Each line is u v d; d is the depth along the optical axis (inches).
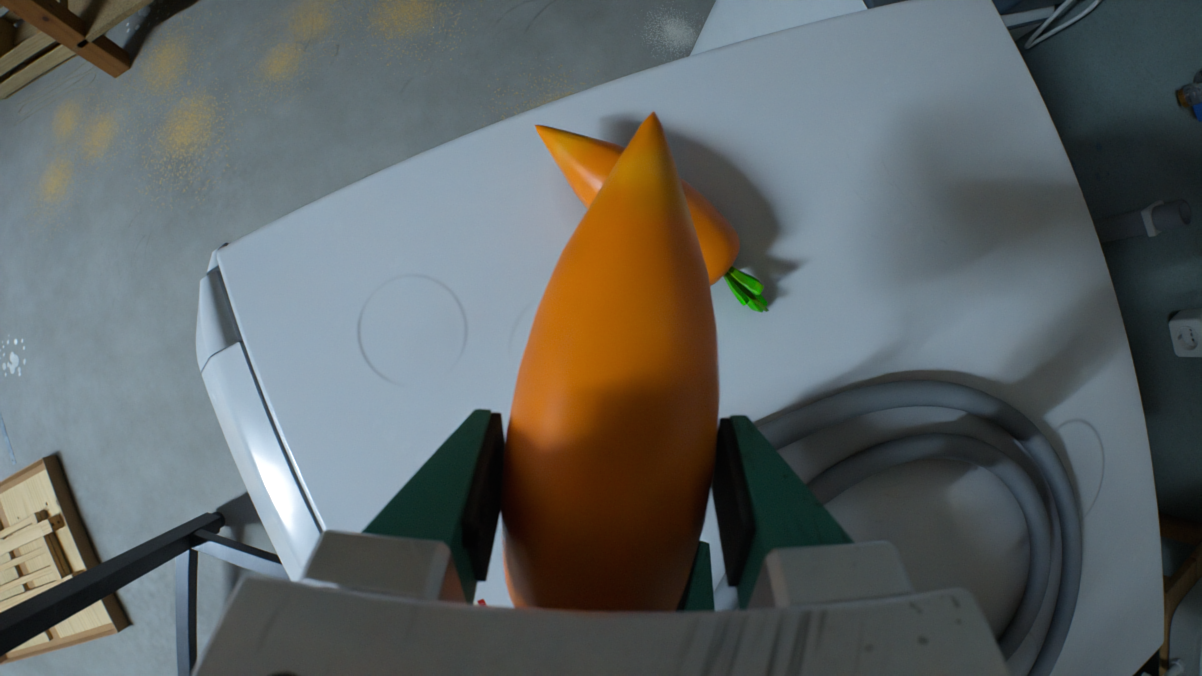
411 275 10.55
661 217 4.09
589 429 3.58
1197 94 18.24
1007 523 11.69
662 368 3.69
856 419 11.35
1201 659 20.61
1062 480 11.31
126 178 40.49
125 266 40.21
